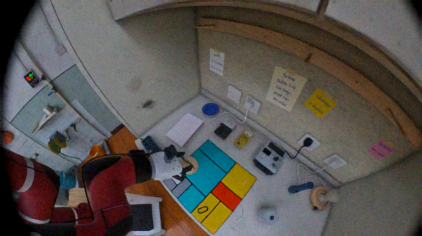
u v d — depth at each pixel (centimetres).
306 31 24.2
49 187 13.1
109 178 18.3
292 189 44.2
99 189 15.3
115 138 146.1
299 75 34.2
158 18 33.5
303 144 46.2
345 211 30.0
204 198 44.4
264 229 36.9
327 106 32.6
